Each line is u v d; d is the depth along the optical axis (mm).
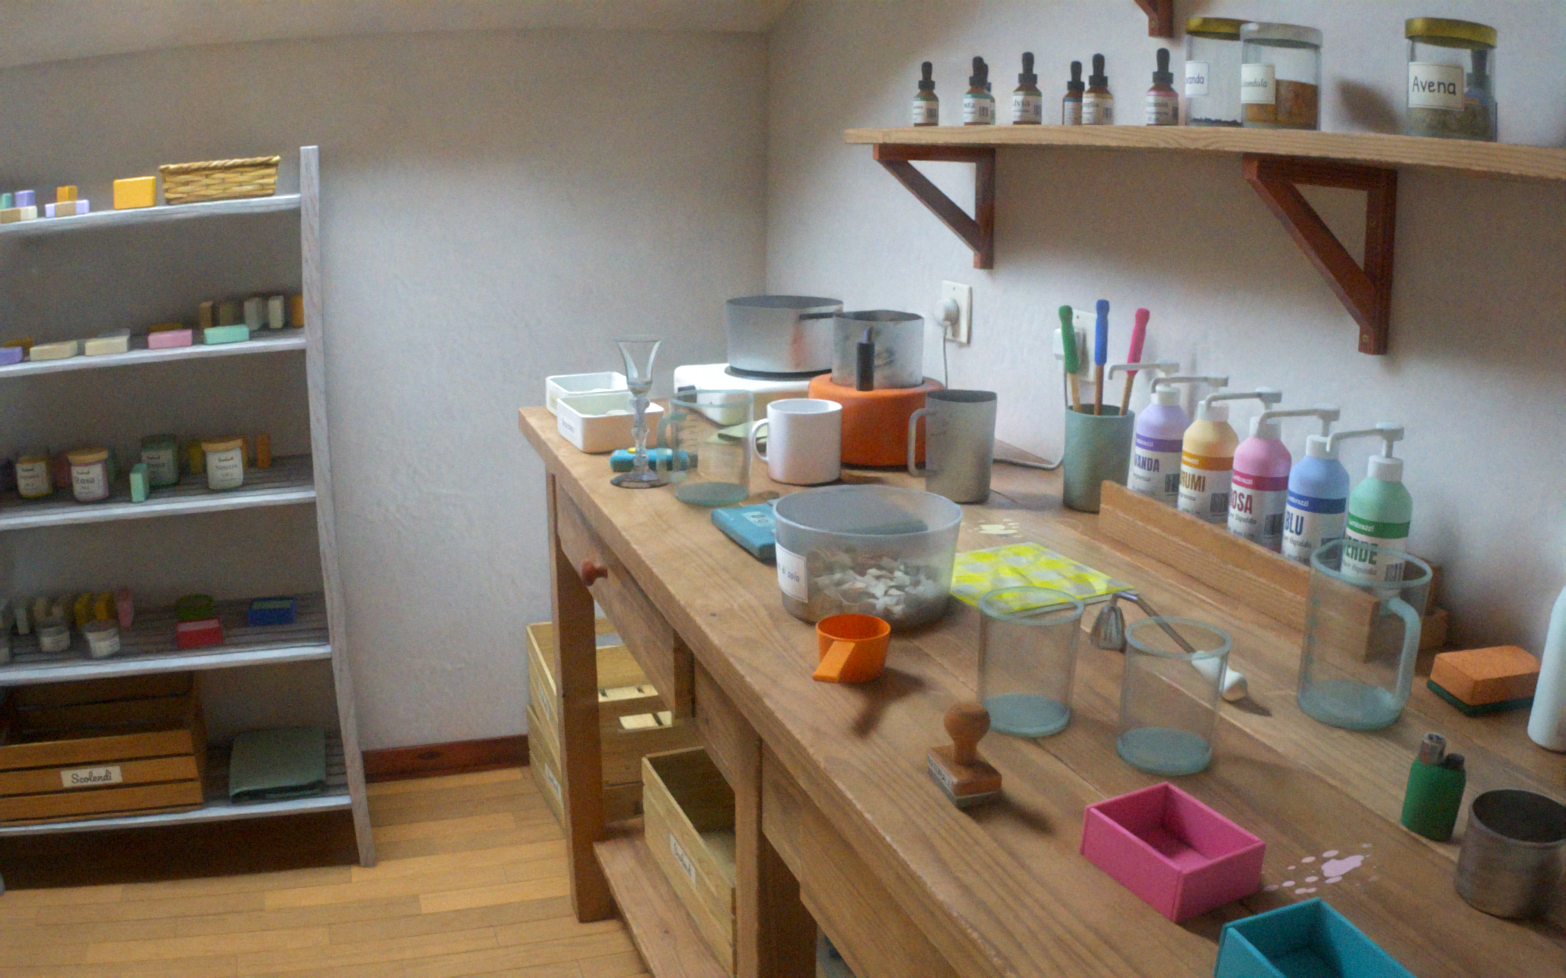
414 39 2243
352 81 2223
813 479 1501
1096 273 1506
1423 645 992
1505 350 930
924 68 1578
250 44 2132
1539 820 637
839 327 1589
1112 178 1450
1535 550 916
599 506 1413
